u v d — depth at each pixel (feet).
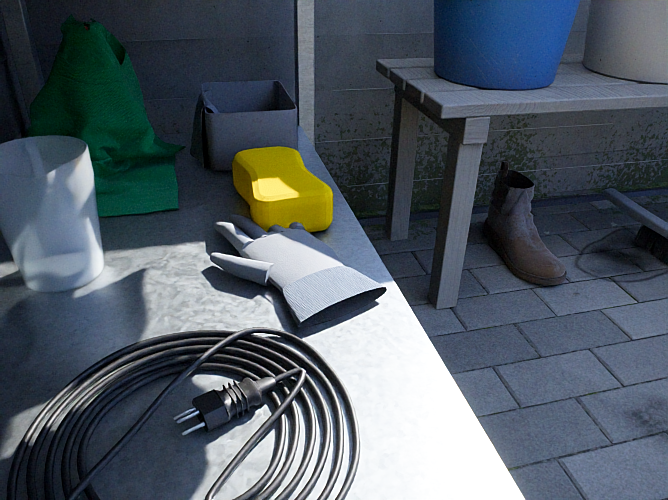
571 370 3.093
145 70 3.745
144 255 2.216
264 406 1.538
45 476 1.299
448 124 3.069
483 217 4.714
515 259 3.936
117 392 1.569
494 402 2.876
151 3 3.540
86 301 1.941
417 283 3.827
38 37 3.473
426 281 3.850
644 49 3.225
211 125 2.811
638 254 4.225
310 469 1.362
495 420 2.766
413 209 4.822
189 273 2.110
